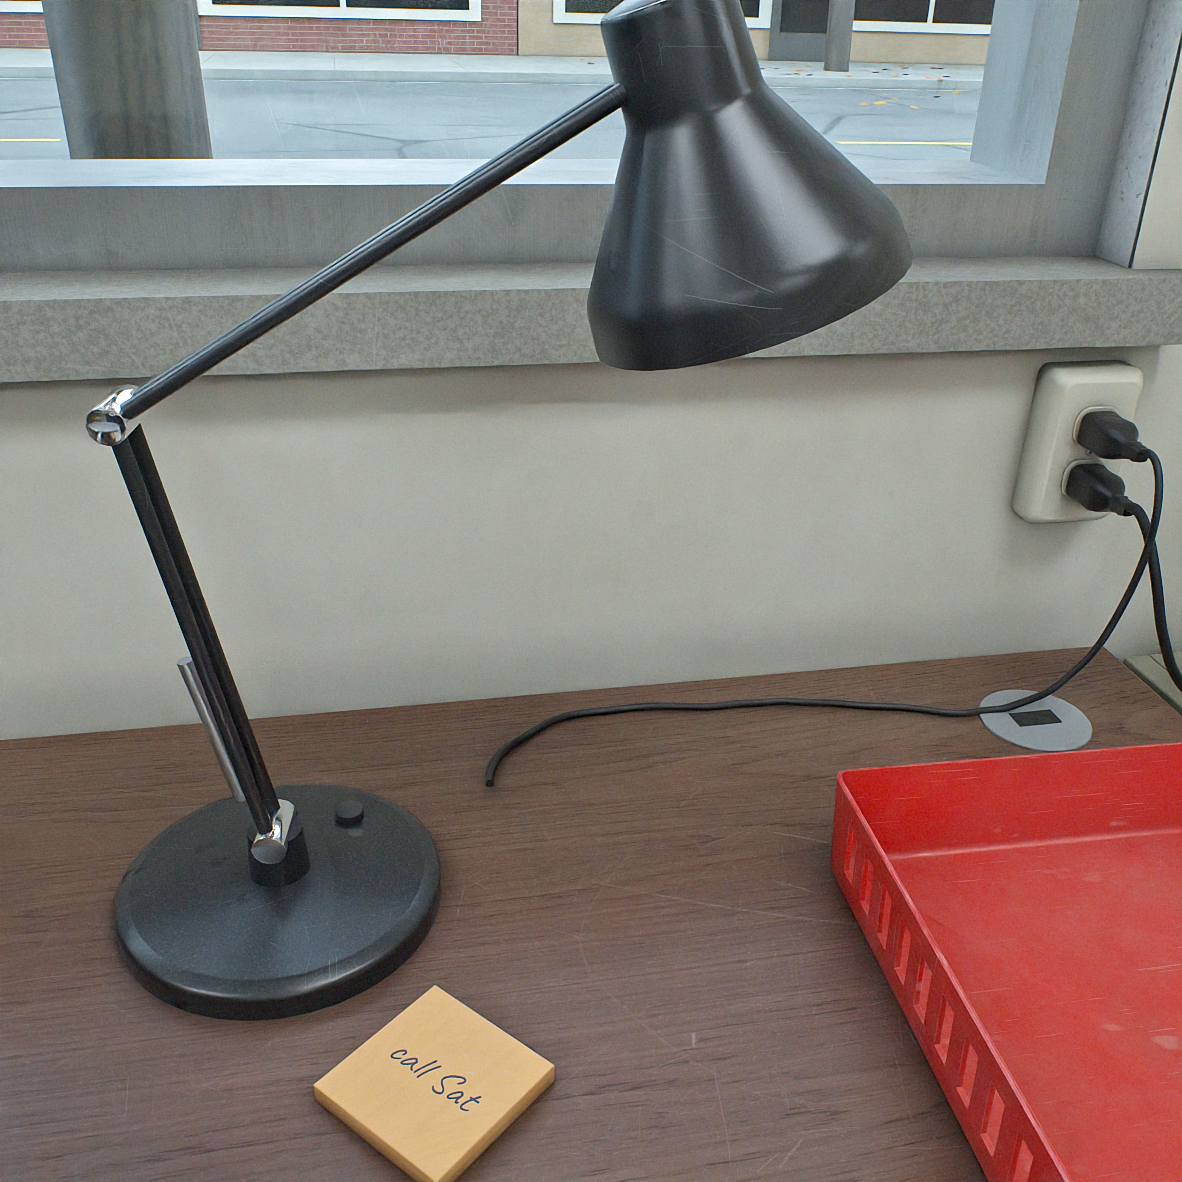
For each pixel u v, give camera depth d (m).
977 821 0.680
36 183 0.697
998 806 0.678
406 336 0.701
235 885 0.618
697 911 0.641
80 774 0.732
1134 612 0.947
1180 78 0.750
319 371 0.726
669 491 0.812
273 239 0.727
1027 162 0.830
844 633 0.898
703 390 0.783
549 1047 0.557
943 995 0.528
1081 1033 0.568
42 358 0.665
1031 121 0.822
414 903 0.615
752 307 0.432
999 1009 0.581
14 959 0.595
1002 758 0.664
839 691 0.843
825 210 0.436
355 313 0.689
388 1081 0.525
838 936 0.628
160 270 0.719
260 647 0.804
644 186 0.448
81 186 0.692
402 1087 0.522
